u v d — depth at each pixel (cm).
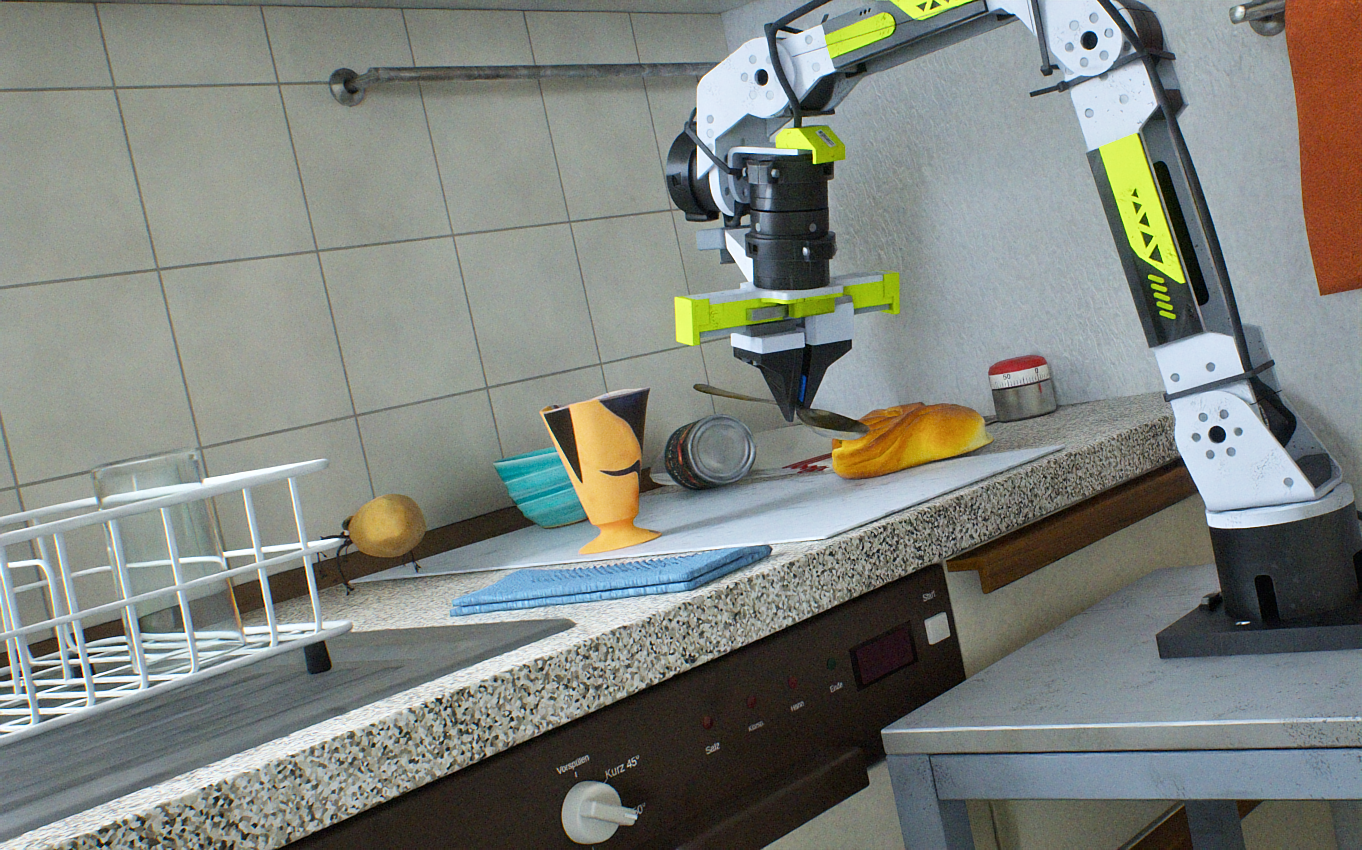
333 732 81.7
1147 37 108.0
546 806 91.9
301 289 149.0
